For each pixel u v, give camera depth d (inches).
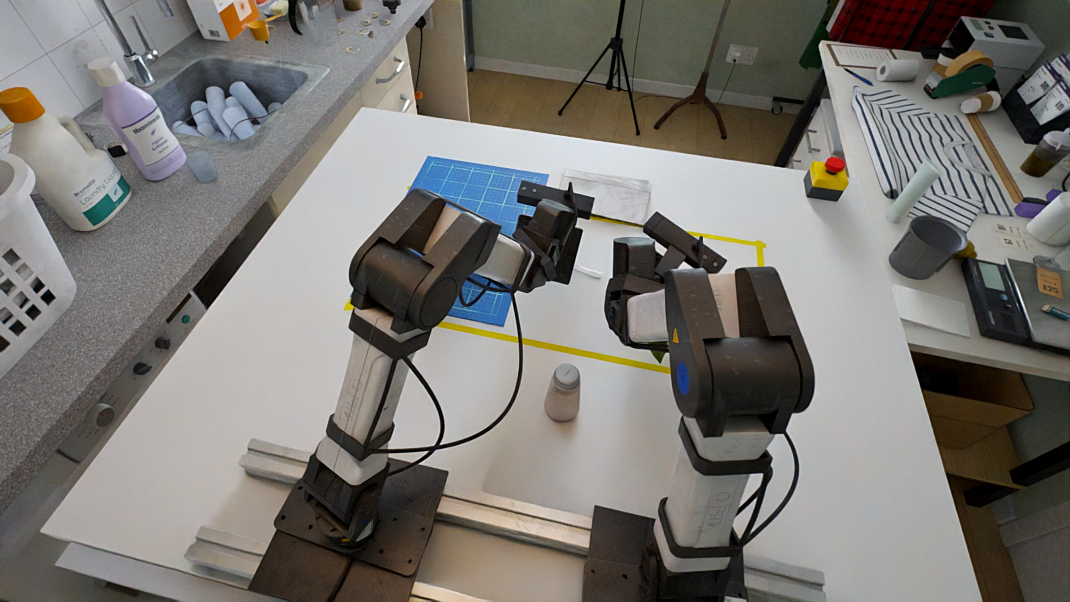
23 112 37.01
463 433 32.24
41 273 35.41
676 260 29.53
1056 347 43.27
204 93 63.30
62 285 37.45
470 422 32.70
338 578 25.49
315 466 22.79
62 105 52.34
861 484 30.68
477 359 35.61
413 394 33.86
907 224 53.88
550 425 32.67
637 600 24.77
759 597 26.73
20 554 35.09
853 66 74.29
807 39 109.15
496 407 33.38
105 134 51.99
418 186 46.74
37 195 44.94
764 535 28.81
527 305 38.61
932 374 65.04
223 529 28.51
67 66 52.08
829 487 30.53
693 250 29.02
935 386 65.62
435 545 28.19
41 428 32.59
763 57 113.87
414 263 19.47
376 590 25.19
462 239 19.58
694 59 117.68
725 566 20.36
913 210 54.96
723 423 15.88
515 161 49.43
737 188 47.50
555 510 27.91
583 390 34.26
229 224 44.47
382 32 66.71
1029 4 77.46
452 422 32.68
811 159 81.86
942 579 27.58
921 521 29.42
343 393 21.54
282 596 24.97
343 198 45.71
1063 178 59.15
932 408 56.99
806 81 115.49
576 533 27.21
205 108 60.98
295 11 63.25
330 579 25.45
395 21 68.73
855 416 33.42
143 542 28.03
